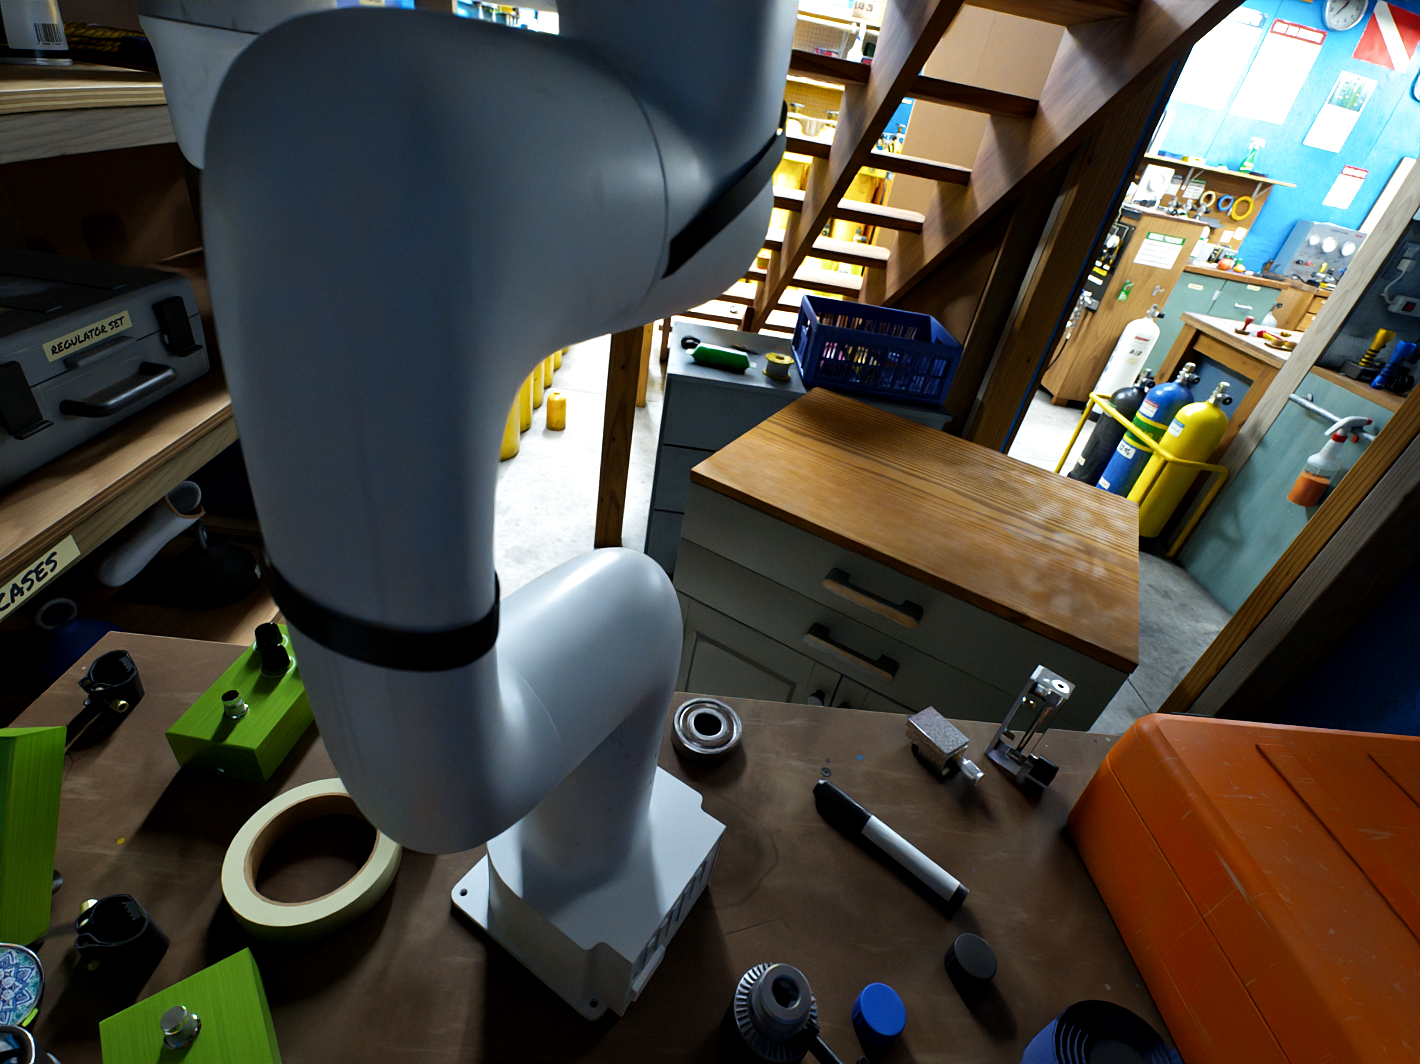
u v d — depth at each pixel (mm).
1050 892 520
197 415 863
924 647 1103
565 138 142
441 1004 396
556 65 147
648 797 392
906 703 1170
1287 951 371
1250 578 2505
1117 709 2012
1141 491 2818
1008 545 1155
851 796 565
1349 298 2257
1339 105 4617
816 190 1932
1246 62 4479
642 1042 396
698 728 600
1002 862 535
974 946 456
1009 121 1652
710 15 170
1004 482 1370
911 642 1111
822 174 1874
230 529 1249
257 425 148
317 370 133
